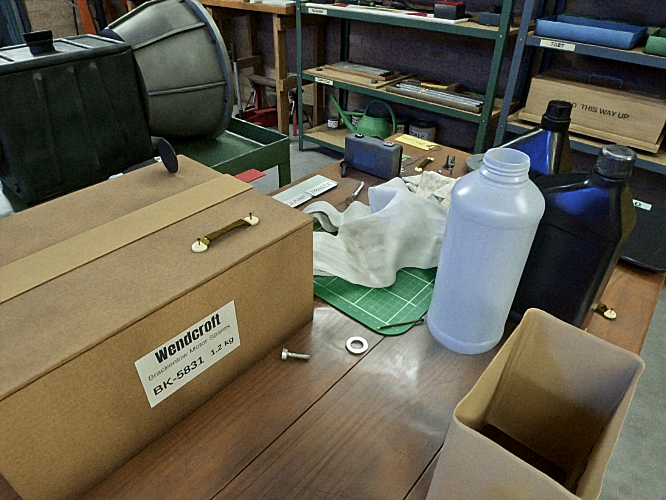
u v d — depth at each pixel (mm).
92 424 333
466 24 1894
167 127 833
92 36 781
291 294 473
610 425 291
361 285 581
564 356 331
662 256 616
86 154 740
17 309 331
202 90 805
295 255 450
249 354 457
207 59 791
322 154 2827
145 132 804
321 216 683
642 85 1855
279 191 799
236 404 432
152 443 396
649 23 1743
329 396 441
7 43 1675
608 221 386
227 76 813
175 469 376
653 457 1162
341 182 831
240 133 958
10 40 1679
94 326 318
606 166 374
